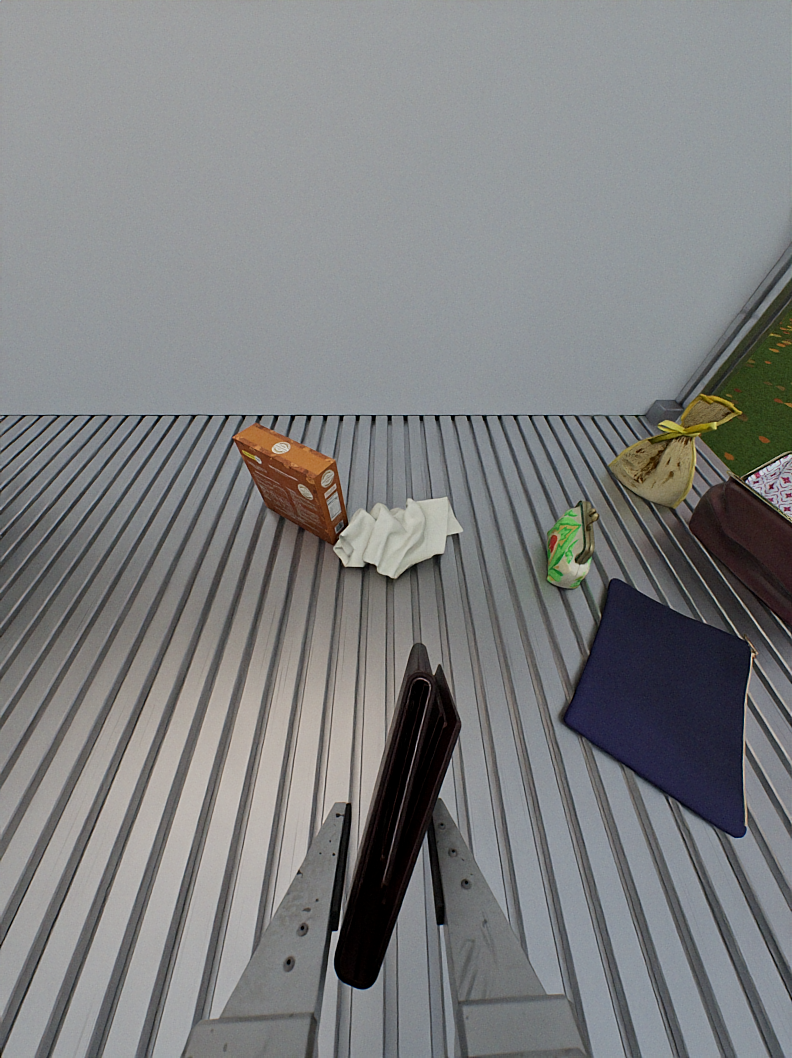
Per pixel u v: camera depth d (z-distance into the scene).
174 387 0.580
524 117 0.352
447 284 0.471
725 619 0.398
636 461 0.505
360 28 0.306
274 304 0.483
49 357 0.532
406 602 0.398
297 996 0.073
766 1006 0.223
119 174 0.375
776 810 0.293
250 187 0.387
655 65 0.328
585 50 0.320
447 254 0.443
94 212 0.399
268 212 0.404
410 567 0.431
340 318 0.501
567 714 0.318
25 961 0.227
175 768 0.294
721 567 0.440
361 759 0.302
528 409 0.640
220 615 0.383
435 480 0.530
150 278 0.453
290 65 0.321
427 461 0.573
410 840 0.106
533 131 0.360
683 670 0.344
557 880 0.257
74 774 0.294
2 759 0.296
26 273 0.444
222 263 0.443
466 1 0.297
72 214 0.400
